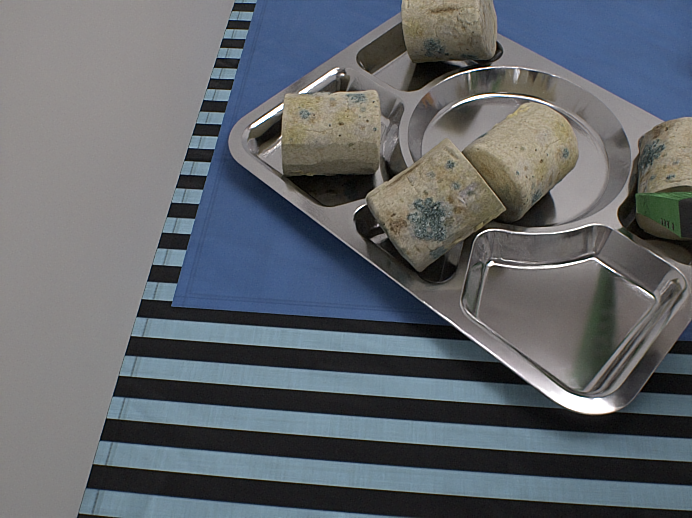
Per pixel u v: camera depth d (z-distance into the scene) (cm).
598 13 71.9
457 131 61.2
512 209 51.1
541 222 55.0
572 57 67.5
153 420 45.5
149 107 50.1
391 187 48.0
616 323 49.4
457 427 45.1
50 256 36.6
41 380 36.3
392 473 43.3
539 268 52.3
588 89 61.0
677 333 46.2
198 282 51.9
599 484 42.7
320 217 52.5
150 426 45.2
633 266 51.3
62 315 38.4
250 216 55.7
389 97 61.1
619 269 52.0
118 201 45.5
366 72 62.6
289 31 70.3
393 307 50.5
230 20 71.7
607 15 71.7
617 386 44.0
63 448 39.4
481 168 51.2
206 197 57.0
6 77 31.1
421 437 44.7
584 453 43.9
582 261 52.7
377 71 66.2
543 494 42.4
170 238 54.6
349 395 46.5
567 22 71.0
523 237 51.5
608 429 44.8
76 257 39.7
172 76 54.8
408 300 50.8
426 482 42.9
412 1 61.8
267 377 47.3
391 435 44.8
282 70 66.6
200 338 49.2
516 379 47.1
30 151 33.7
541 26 70.5
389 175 57.6
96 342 43.3
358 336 49.2
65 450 39.7
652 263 50.3
